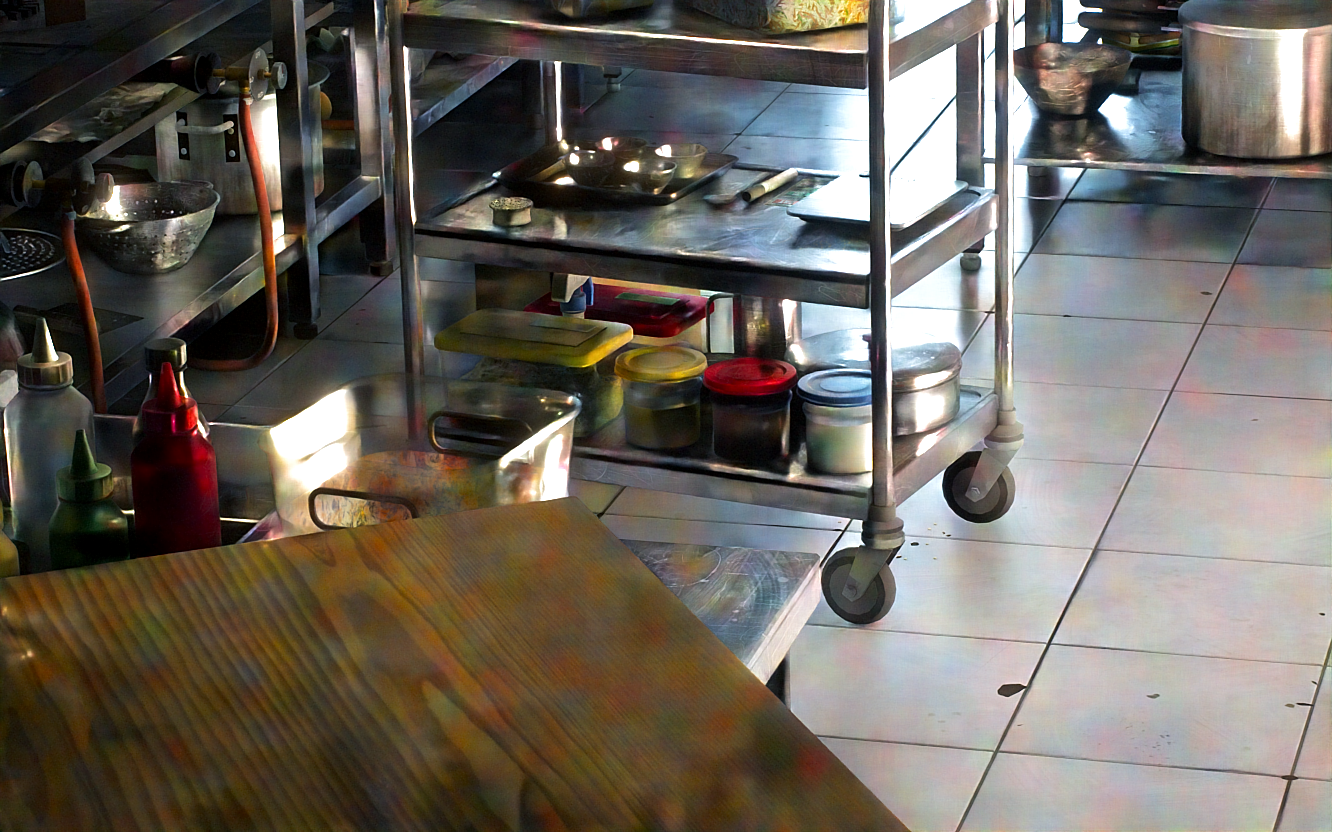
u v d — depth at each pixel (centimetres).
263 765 193.0
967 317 594.7
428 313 604.6
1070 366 570.0
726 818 185.5
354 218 659.2
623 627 209.3
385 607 213.1
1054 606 478.5
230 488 332.0
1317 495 514.2
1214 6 606.1
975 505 505.4
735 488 475.9
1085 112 635.7
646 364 483.8
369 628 210.2
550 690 201.2
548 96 517.5
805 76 454.5
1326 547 495.5
